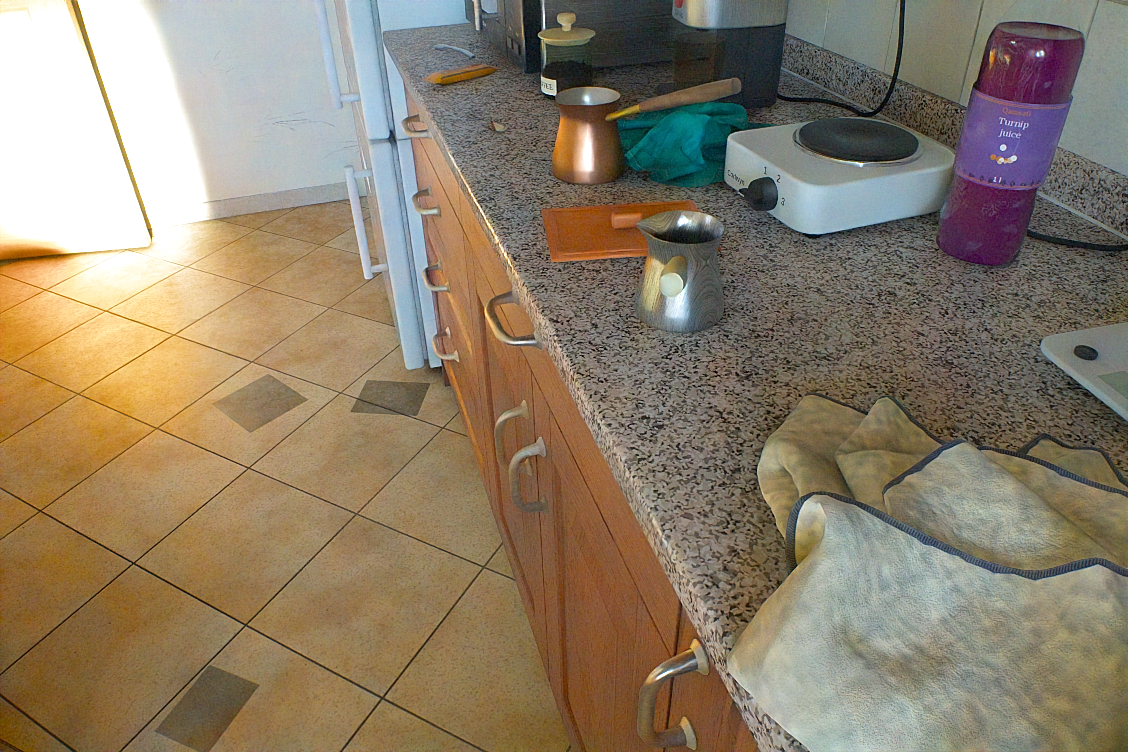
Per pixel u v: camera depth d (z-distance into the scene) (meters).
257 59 2.767
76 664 1.405
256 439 1.926
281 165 3.003
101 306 2.489
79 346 2.296
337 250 2.770
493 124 1.026
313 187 3.080
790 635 0.343
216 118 2.835
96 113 2.526
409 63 1.337
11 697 1.348
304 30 2.761
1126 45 0.713
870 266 0.702
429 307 1.991
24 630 1.466
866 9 1.056
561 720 1.307
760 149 0.787
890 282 0.677
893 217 0.755
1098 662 0.331
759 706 0.359
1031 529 0.393
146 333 2.346
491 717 1.314
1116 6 0.714
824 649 0.336
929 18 0.948
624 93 1.157
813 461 0.453
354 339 2.290
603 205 0.802
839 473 0.461
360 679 1.377
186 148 2.861
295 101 2.887
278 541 1.649
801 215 0.731
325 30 1.590
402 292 1.944
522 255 0.733
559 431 0.804
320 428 1.956
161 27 2.616
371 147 1.725
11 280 2.658
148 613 1.499
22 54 2.396
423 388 2.085
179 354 2.246
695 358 0.589
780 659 0.343
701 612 0.408
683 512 0.459
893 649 0.347
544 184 0.873
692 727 0.559
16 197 2.655
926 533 0.384
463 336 1.462
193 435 1.944
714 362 0.584
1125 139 0.735
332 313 2.414
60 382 2.145
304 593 1.536
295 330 2.338
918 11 0.963
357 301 2.471
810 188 0.712
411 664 1.401
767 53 1.033
